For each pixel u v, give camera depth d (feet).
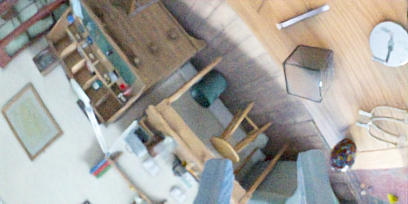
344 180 5.829
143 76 5.737
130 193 6.394
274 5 1.489
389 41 0.978
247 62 5.959
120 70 5.156
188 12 6.361
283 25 1.496
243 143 6.444
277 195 5.461
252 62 5.823
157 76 5.880
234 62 6.336
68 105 6.221
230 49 6.110
